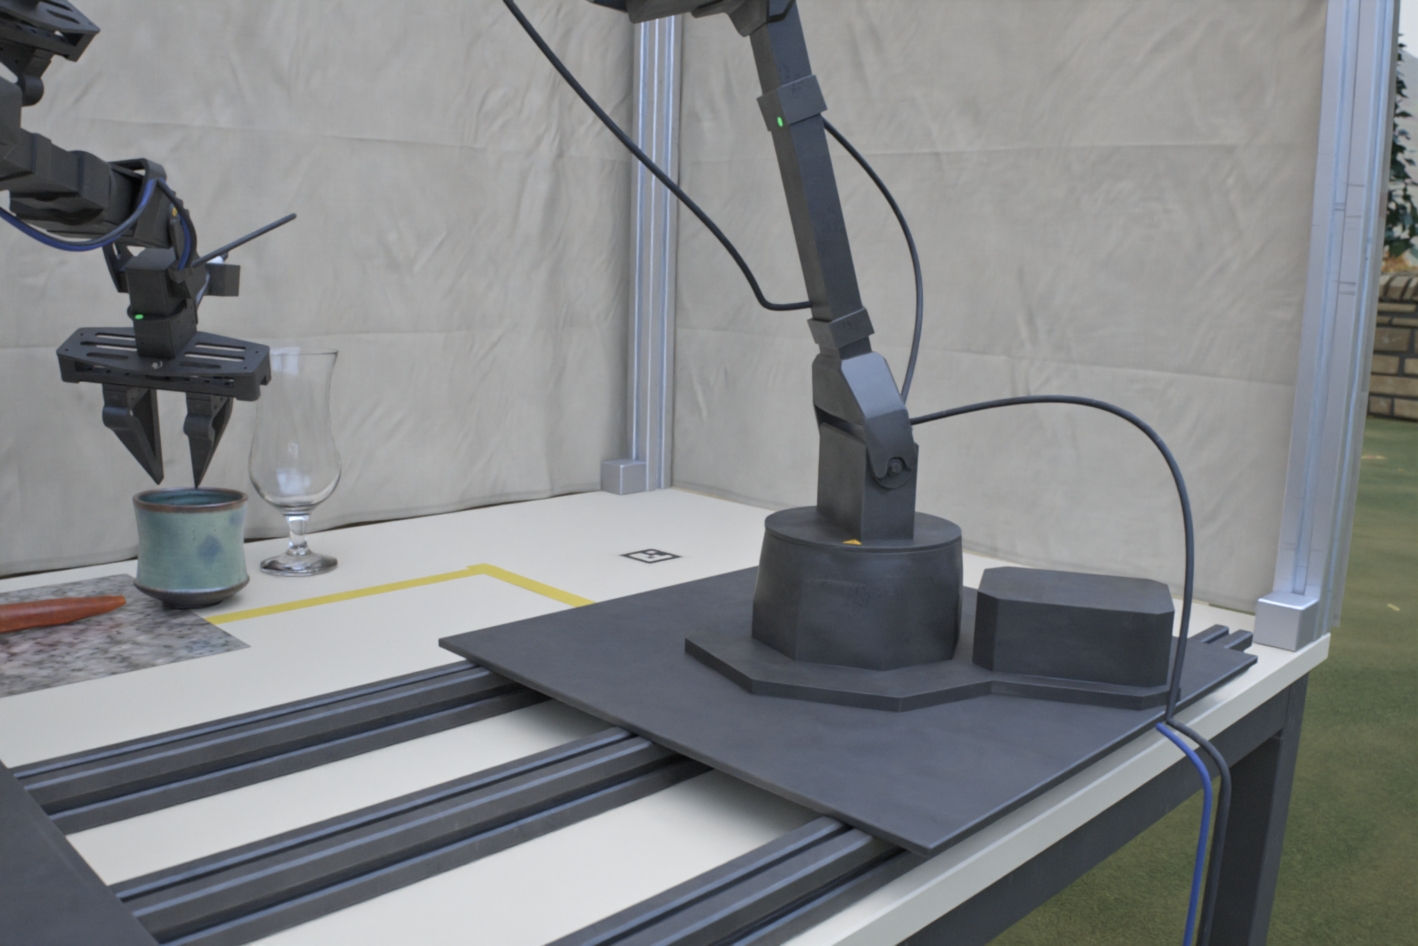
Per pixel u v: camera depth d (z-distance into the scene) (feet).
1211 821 7.365
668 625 2.673
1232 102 3.204
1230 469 3.318
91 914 1.404
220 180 3.587
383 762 2.184
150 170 2.423
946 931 1.935
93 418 3.394
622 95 4.645
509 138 4.293
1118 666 2.258
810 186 2.268
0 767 1.794
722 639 2.489
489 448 4.456
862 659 2.324
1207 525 3.388
